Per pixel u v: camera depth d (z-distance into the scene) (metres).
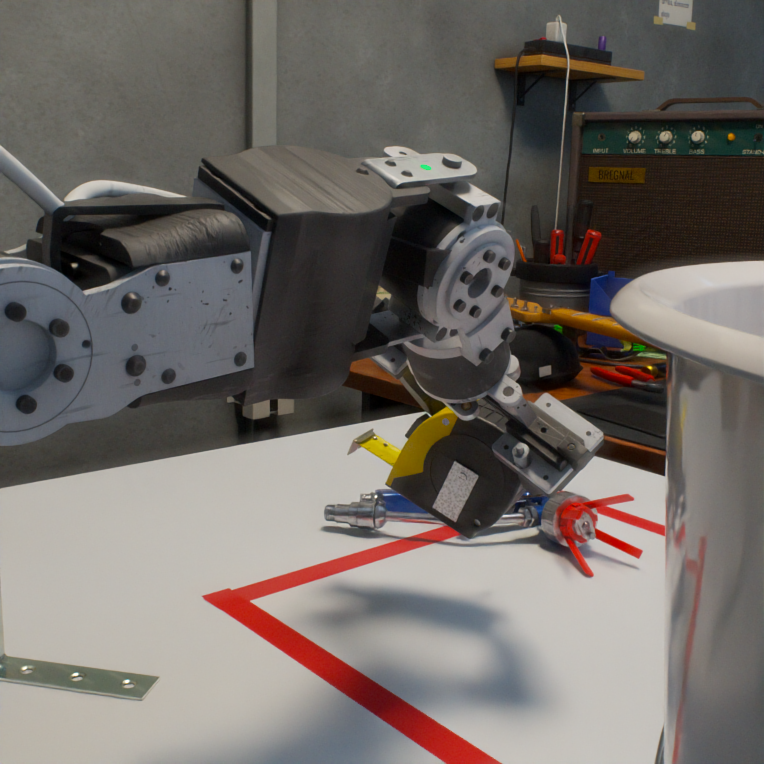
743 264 0.277
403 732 0.502
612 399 1.293
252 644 0.592
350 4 1.758
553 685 0.554
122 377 0.321
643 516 0.841
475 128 2.024
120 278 0.316
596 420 1.176
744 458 0.157
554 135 2.194
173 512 0.817
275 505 0.841
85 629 0.605
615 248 1.969
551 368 1.341
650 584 0.698
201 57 1.580
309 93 1.733
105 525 0.782
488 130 2.051
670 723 0.207
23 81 1.400
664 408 1.250
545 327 1.399
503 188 2.113
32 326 0.301
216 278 0.337
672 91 2.467
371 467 0.960
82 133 1.471
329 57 1.748
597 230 1.985
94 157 1.490
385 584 0.685
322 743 0.491
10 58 1.383
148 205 0.340
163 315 0.326
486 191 2.079
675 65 2.456
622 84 2.326
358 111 1.813
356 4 1.767
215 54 1.596
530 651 0.593
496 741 0.497
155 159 1.558
